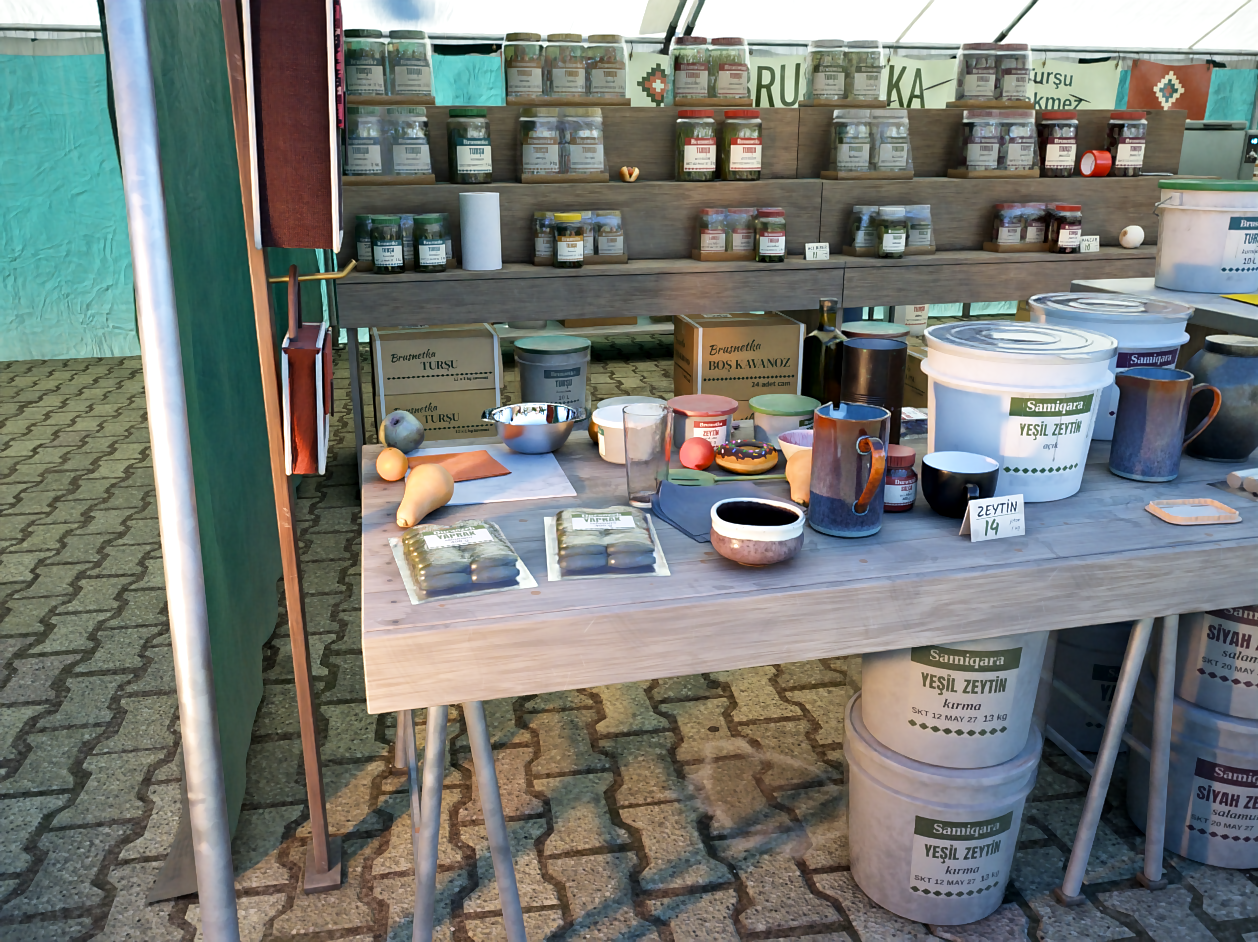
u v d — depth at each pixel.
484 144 3.362
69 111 5.279
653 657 1.206
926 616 1.282
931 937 1.538
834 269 3.474
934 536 1.394
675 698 2.200
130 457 3.861
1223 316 2.083
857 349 1.619
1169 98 6.647
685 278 3.360
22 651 2.402
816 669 2.312
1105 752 1.533
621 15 5.588
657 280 3.340
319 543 3.037
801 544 1.287
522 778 1.919
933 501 1.457
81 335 5.597
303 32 1.208
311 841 1.729
